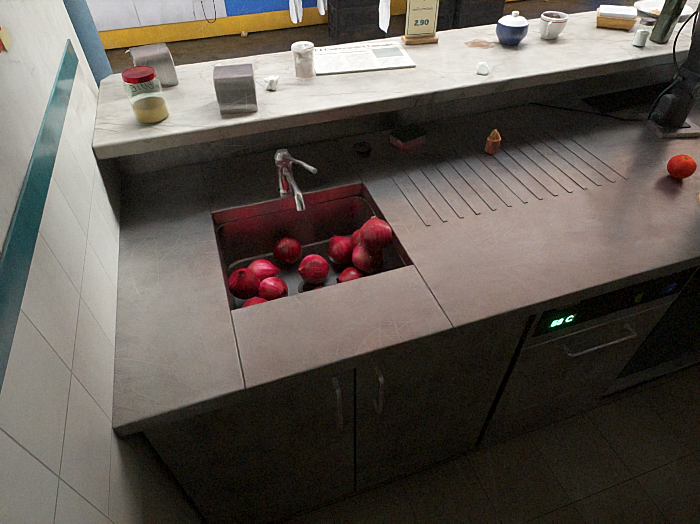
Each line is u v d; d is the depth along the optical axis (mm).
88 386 681
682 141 1350
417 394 1079
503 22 1388
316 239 1303
